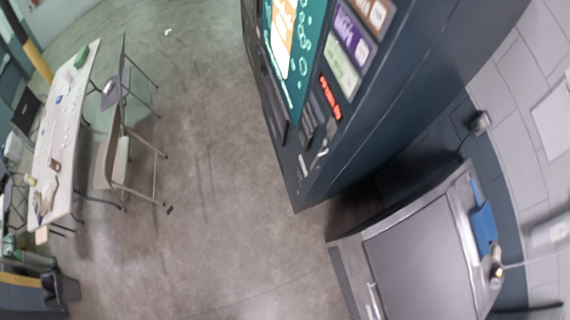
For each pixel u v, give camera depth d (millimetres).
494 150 659
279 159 1619
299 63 765
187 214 1541
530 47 334
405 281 731
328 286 1480
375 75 392
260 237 1562
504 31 383
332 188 1291
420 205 744
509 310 503
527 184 471
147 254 1363
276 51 1010
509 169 578
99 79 1903
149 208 1500
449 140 955
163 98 1896
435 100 695
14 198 975
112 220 1388
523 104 447
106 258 1254
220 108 1925
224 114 1907
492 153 674
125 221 1415
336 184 1232
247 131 1871
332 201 1735
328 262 1550
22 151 1251
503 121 579
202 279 1381
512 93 496
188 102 1911
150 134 1737
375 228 847
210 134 1816
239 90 2026
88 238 1263
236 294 1381
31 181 622
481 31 354
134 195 1511
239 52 2223
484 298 521
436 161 1088
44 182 706
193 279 1369
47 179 721
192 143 1763
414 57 377
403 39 314
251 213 1619
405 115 688
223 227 1550
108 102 1324
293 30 732
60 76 1027
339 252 1205
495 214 681
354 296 1107
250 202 1650
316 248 1581
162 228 1464
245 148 1810
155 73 2005
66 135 853
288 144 1238
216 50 2205
